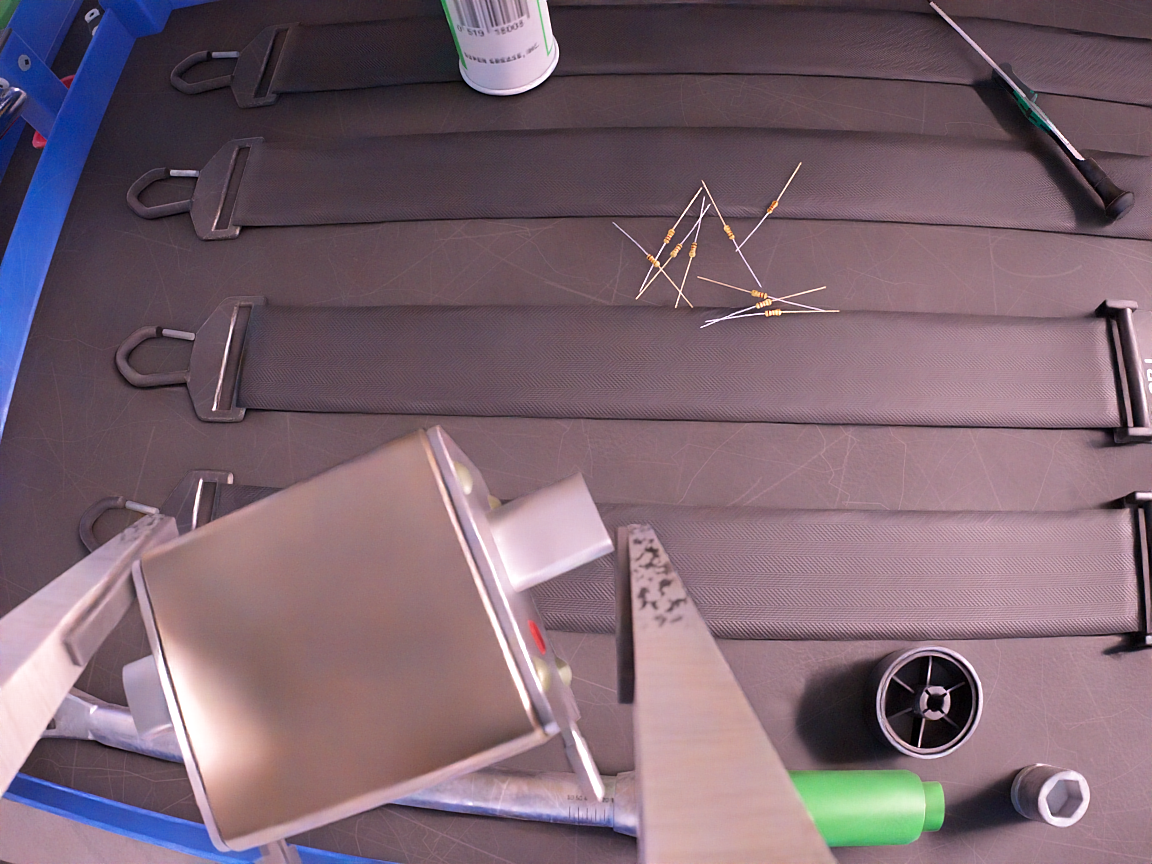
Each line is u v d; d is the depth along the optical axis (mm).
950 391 302
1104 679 260
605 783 255
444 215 354
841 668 276
